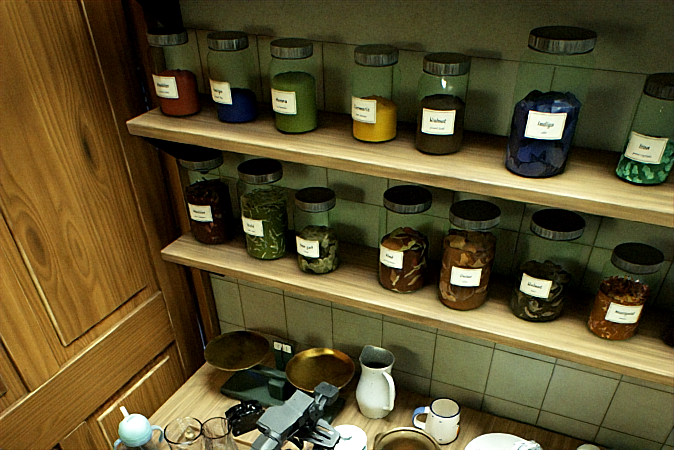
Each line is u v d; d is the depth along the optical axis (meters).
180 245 1.382
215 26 1.181
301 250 1.242
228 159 1.379
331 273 1.285
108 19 1.163
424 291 1.230
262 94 1.235
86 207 1.258
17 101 1.051
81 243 1.275
